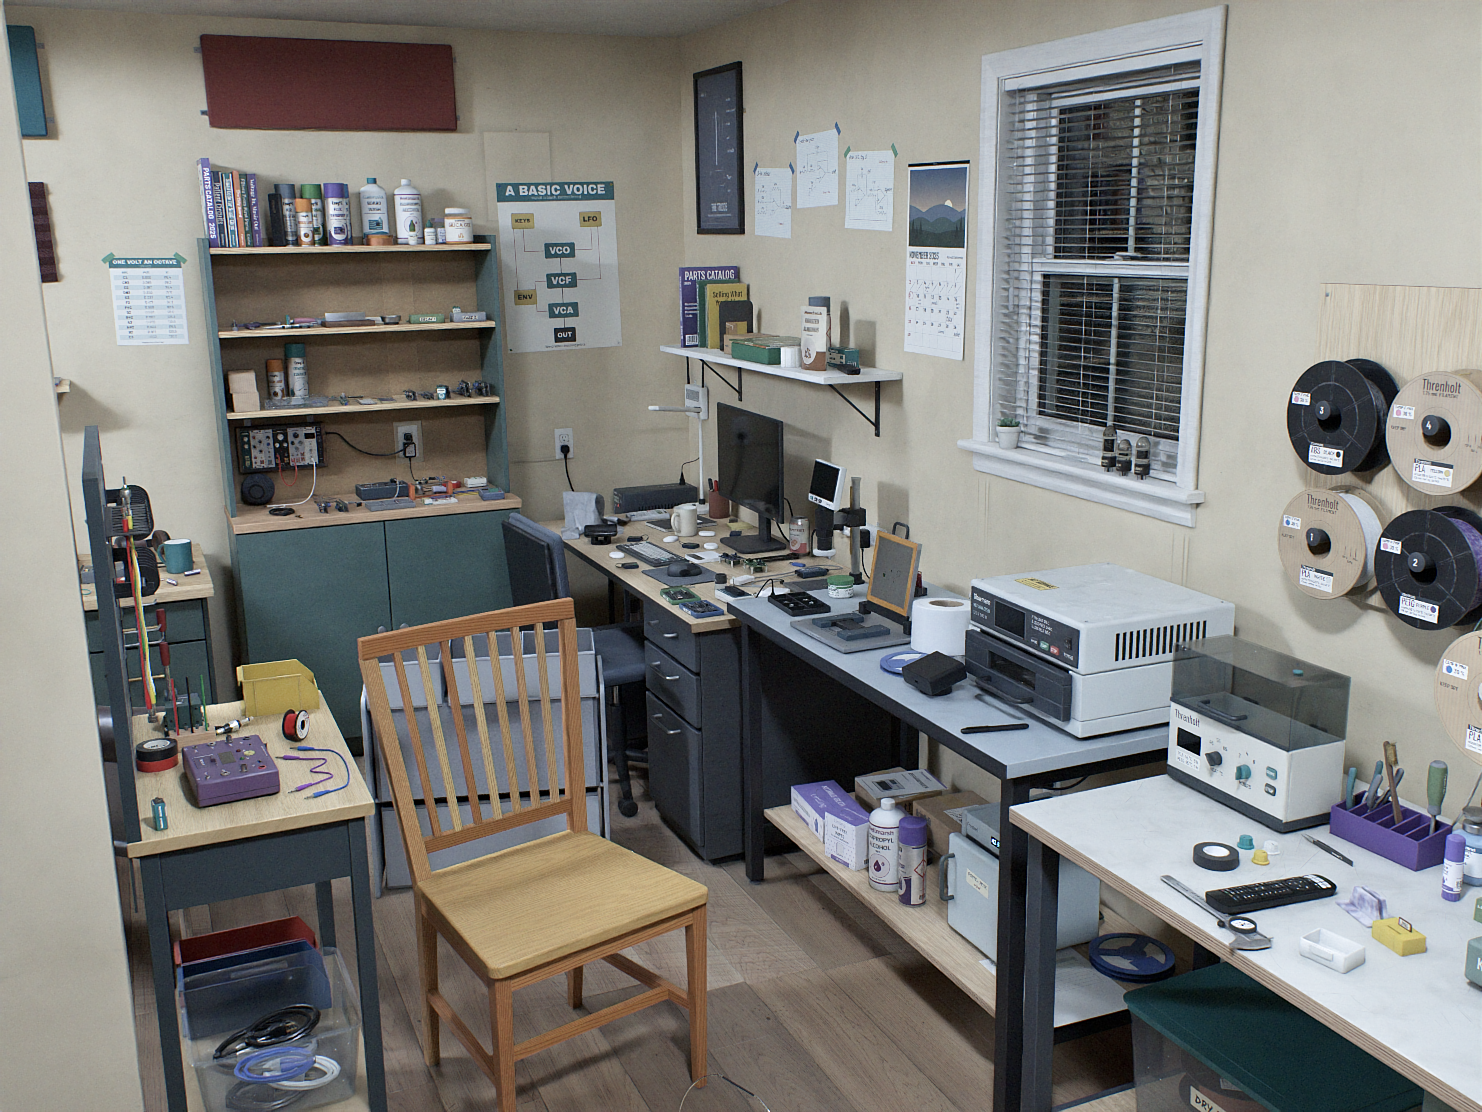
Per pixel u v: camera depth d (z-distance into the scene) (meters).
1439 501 2.382
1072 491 3.304
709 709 3.886
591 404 5.349
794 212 4.494
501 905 2.842
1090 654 2.651
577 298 5.243
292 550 4.613
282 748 2.563
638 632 4.653
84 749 2.110
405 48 4.777
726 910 3.754
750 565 4.298
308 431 4.884
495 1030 2.648
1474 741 2.018
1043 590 2.886
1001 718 2.833
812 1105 2.923
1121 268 3.202
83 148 4.496
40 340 1.977
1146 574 3.005
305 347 4.867
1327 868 2.254
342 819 2.304
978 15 3.467
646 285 5.342
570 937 2.701
